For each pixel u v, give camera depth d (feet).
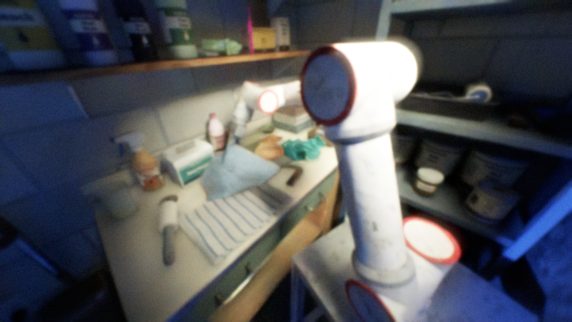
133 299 1.388
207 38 2.721
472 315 1.516
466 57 2.553
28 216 1.959
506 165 2.213
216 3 2.656
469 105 1.951
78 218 2.283
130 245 1.774
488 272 2.250
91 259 2.529
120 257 1.673
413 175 2.991
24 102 1.708
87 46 1.533
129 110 2.317
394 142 2.959
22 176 1.841
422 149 2.835
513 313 1.516
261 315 3.627
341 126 0.926
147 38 1.826
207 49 2.419
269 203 2.171
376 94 0.855
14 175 1.801
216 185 2.322
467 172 2.557
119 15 1.683
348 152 0.986
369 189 0.984
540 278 1.809
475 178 2.476
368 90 0.827
